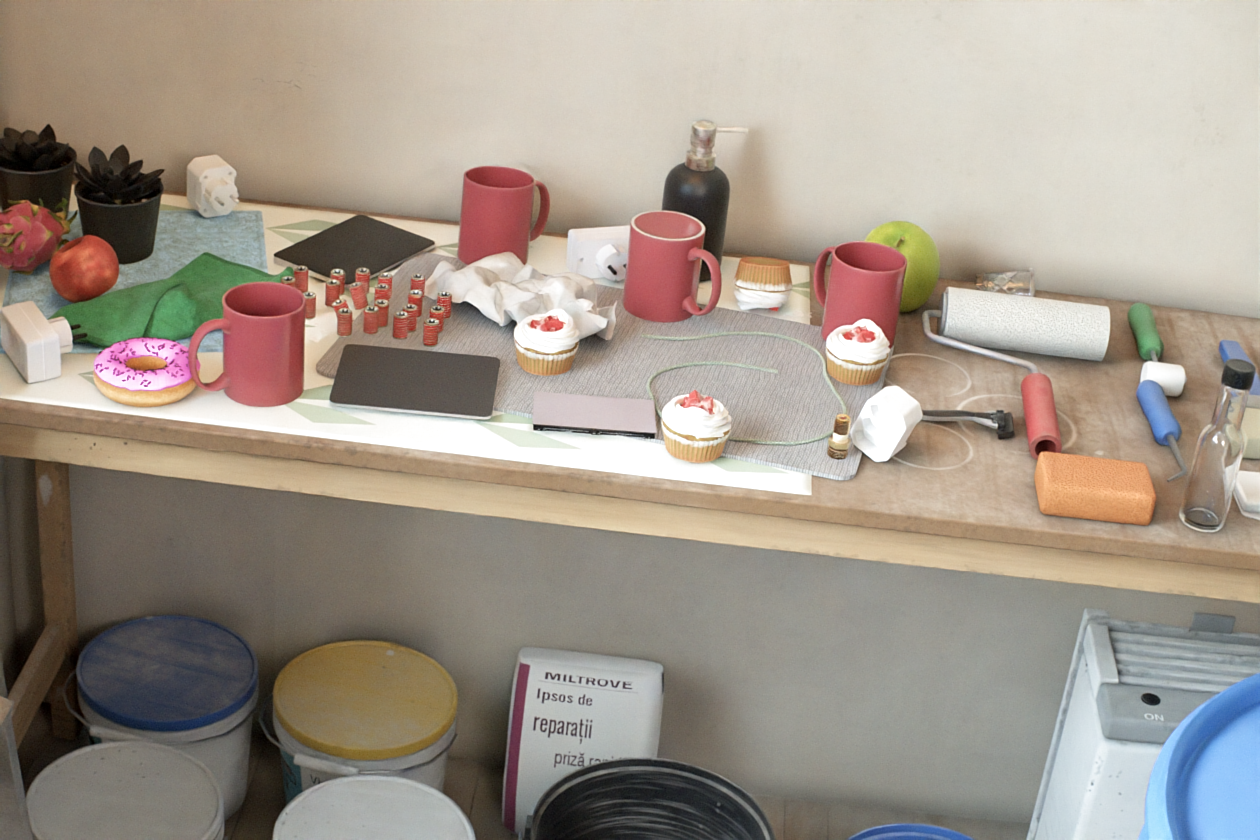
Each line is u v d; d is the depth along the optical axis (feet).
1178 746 4.751
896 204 7.821
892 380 7.091
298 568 8.771
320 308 7.148
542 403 6.625
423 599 8.802
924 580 8.597
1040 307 7.295
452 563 8.706
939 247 7.892
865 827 9.049
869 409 6.512
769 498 6.305
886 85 7.602
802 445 6.585
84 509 8.705
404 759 8.220
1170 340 7.622
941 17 7.464
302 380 6.560
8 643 8.935
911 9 7.458
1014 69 7.538
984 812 9.154
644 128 7.744
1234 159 7.639
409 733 8.273
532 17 7.566
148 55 7.722
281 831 7.652
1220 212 7.744
